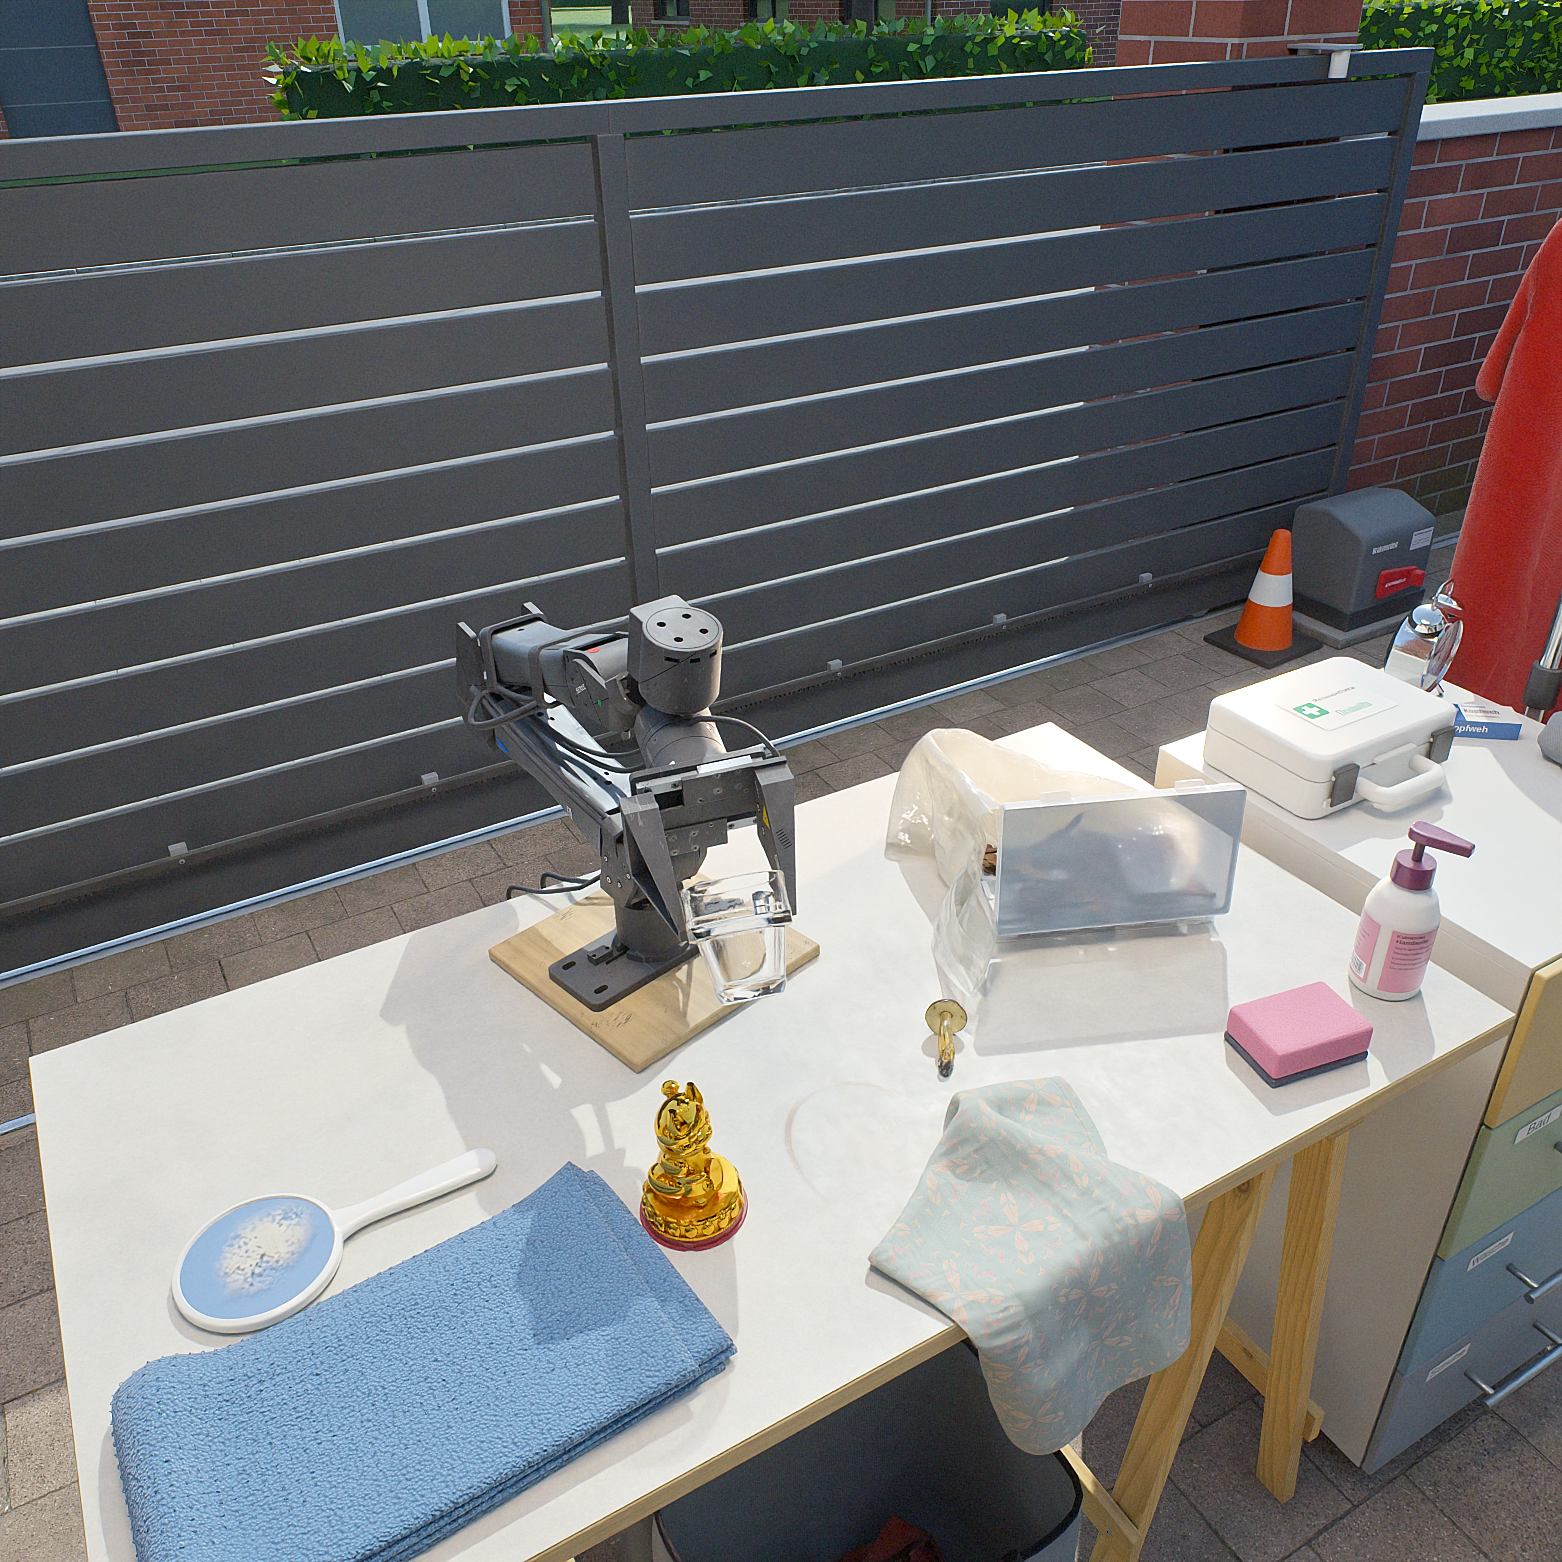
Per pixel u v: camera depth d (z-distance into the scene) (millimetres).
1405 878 1104
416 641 2549
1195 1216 1686
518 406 2444
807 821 1419
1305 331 3400
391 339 2279
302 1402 826
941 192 2690
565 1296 887
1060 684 3369
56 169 1926
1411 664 1517
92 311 2039
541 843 2797
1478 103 3861
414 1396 828
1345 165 3215
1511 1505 1554
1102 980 1185
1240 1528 1538
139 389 2119
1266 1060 1063
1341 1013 1088
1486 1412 1654
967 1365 1411
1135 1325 996
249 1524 758
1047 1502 1333
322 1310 886
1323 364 3489
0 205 1923
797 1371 859
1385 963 1134
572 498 2580
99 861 2427
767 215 2524
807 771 3027
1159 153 2920
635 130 2316
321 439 2294
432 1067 1108
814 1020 1148
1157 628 3631
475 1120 1055
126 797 2400
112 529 2191
